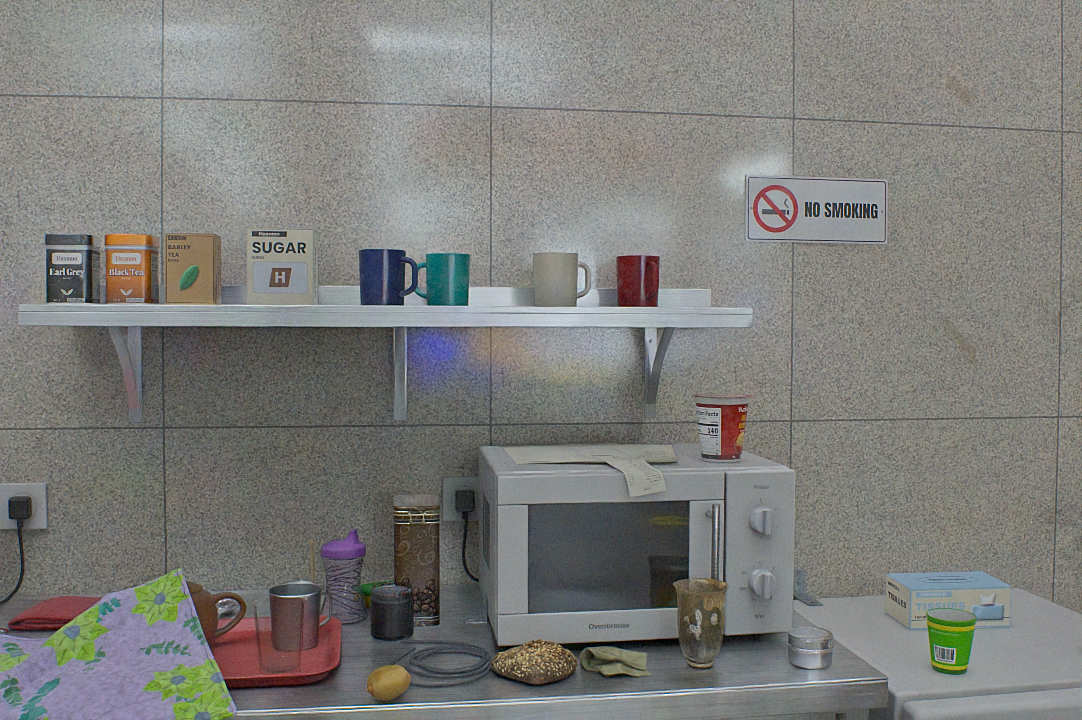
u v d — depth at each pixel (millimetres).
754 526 1510
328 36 1840
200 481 1833
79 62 1776
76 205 1784
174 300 1645
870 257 2010
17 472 1784
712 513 1477
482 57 1883
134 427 1812
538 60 1899
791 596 1542
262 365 1843
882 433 2027
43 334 1783
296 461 1857
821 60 1982
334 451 1867
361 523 1879
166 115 1802
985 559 2071
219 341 1830
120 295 1624
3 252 1768
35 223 1775
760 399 1986
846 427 2015
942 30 2018
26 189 1771
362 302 1684
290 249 1677
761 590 1511
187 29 1802
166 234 1639
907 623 1770
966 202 2038
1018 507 2078
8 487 1773
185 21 1801
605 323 1689
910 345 2029
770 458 1993
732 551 1525
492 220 1896
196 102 1809
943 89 2022
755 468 1554
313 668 1407
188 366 1823
